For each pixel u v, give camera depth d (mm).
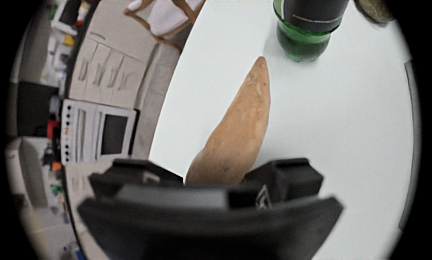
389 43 59
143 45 1099
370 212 76
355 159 95
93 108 902
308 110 123
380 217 67
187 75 200
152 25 701
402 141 59
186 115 198
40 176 757
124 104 1193
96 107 927
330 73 109
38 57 499
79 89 739
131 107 1281
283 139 136
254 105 113
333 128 109
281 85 138
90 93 840
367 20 73
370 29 73
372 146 84
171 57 1267
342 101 104
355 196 90
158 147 226
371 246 64
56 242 764
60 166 765
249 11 154
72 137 784
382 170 74
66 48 630
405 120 56
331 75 109
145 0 428
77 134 787
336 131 108
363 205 83
